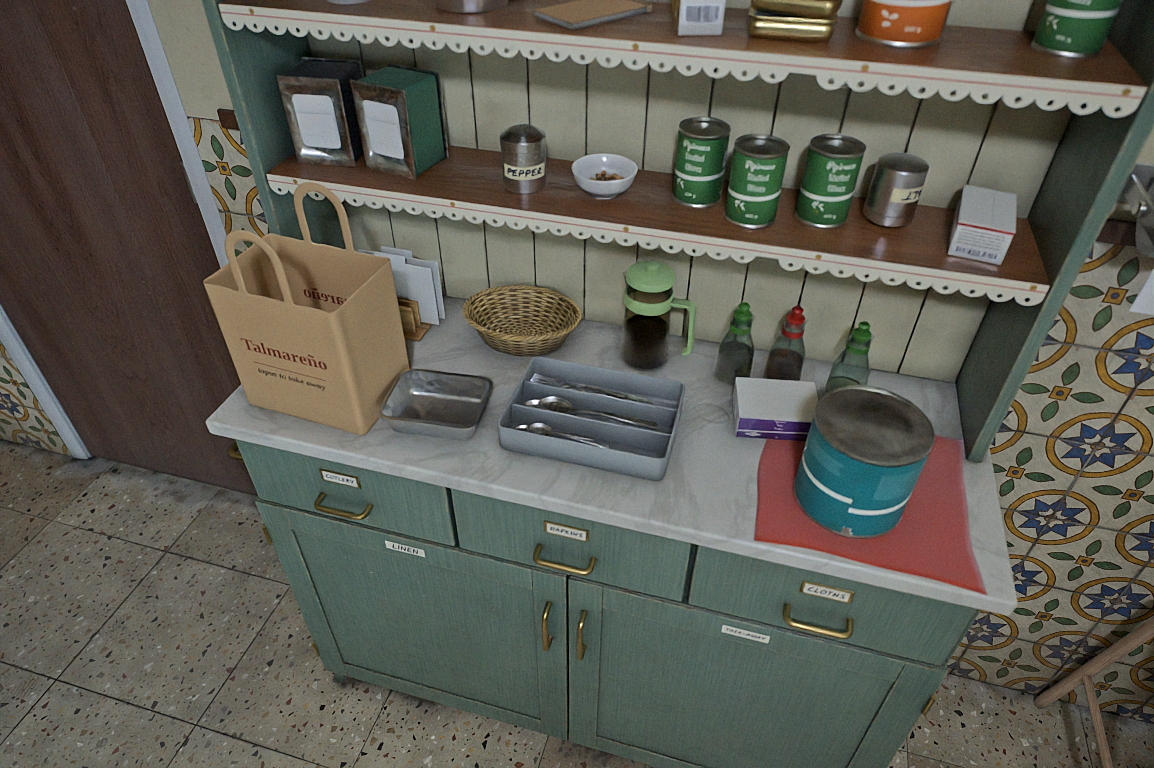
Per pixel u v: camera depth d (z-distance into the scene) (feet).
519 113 4.001
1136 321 3.864
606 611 4.204
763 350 4.527
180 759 5.562
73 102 4.970
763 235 3.473
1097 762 5.576
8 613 6.484
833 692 4.084
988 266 3.276
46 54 4.786
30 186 5.586
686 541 3.545
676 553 3.685
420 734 5.710
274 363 3.826
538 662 4.764
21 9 4.624
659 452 3.850
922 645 3.604
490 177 3.922
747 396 3.975
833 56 2.869
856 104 3.506
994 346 3.741
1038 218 3.468
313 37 4.055
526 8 3.366
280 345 3.717
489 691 5.249
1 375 7.275
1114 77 2.702
